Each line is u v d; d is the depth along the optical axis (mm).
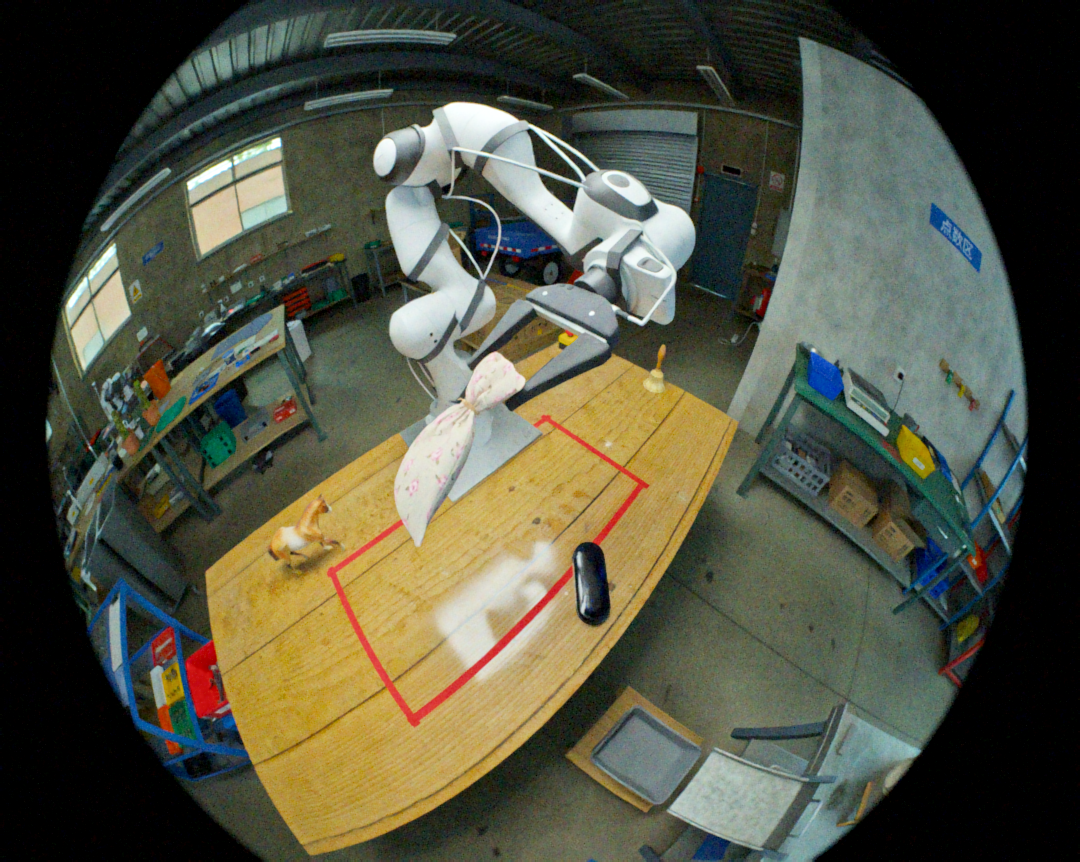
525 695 379
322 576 499
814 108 481
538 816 493
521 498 676
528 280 4387
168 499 996
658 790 449
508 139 323
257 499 1443
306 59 935
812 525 1304
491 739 318
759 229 3271
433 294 545
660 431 832
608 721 697
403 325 497
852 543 1134
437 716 339
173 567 689
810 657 761
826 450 1326
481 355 335
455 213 4996
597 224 339
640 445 793
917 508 551
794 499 1463
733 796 242
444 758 283
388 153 330
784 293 1300
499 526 623
